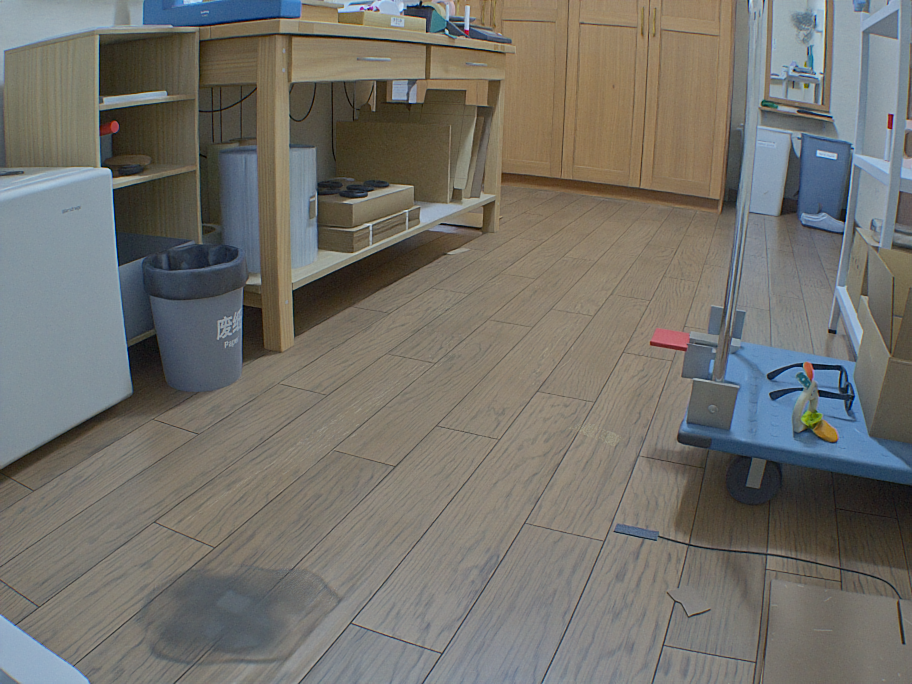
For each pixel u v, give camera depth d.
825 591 0.903
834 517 1.113
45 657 0.296
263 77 1.518
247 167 1.711
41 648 0.302
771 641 0.818
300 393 1.535
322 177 2.864
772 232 3.420
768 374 1.299
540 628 0.895
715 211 3.802
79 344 1.257
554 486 1.225
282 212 1.639
